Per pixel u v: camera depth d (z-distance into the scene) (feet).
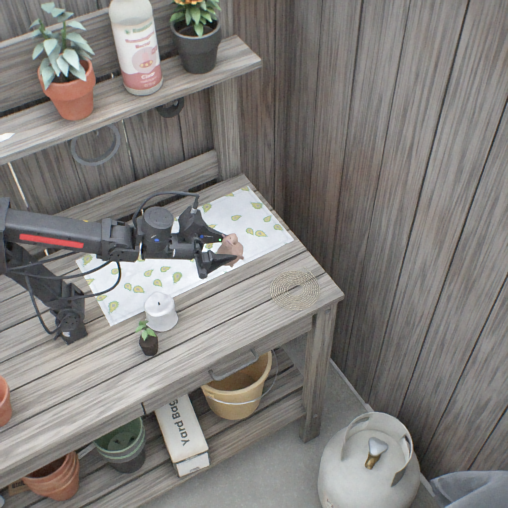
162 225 4.381
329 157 6.115
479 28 3.870
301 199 7.052
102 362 5.164
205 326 5.337
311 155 6.416
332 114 5.740
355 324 7.201
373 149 5.414
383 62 4.807
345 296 7.131
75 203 5.929
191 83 4.854
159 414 6.704
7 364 5.175
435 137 4.678
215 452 6.866
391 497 6.319
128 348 5.233
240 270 5.665
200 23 4.620
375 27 4.716
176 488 7.463
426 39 4.298
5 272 4.402
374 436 6.579
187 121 5.931
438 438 6.612
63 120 4.644
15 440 4.798
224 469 7.579
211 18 4.810
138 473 6.754
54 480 5.985
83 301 5.057
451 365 5.774
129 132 5.684
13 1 4.423
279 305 5.434
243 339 5.255
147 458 6.846
